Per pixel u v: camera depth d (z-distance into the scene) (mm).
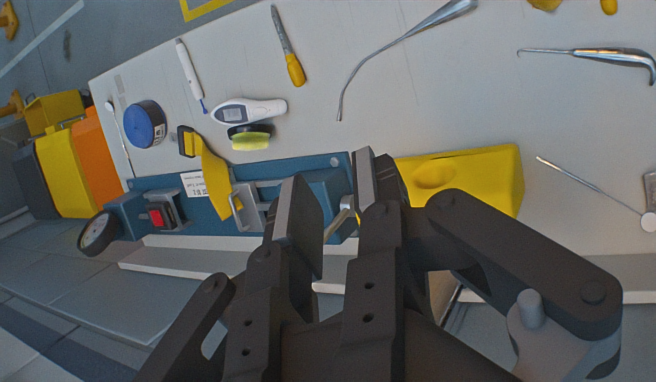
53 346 708
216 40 712
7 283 1126
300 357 97
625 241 508
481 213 106
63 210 1592
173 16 1852
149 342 663
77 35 2274
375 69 598
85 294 909
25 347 717
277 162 729
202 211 874
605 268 499
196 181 849
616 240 514
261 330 101
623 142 469
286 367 96
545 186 541
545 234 563
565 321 77
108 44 2153
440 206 112
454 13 497
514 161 501
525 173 548
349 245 737
